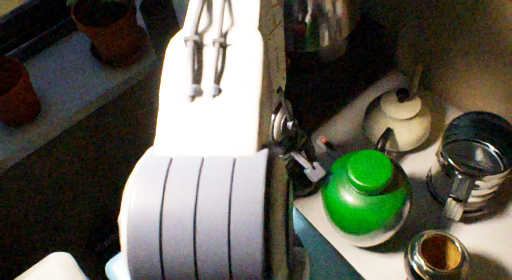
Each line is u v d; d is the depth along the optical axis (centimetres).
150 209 31.8
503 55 90.4
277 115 73.0
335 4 85.5
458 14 92.2
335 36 91.6
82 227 158.1
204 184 32.1
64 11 121.0
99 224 163.0
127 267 33.2
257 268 31.2
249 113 35.1
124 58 110.7
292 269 38.8
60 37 117.2
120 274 46.0
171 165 33.4
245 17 40.6
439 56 101.8
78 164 140.3
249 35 38.1
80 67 112.1
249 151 33.8
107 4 102.9
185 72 36.9
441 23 96.3
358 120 108.2
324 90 99.6
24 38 117.3
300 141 85.8
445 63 101.8
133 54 111.4
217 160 33.4
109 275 46.4
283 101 71.8
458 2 90.7
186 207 31.6
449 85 104.7
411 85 104.2
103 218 162.5
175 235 31.5
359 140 105.5
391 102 97.0
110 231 155.5
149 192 32.3
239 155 33.7
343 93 106.2
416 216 95.4
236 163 33.0
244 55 37.0
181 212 31.6
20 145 102.2
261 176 32.1
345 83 104.0
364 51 101.1
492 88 96.8
